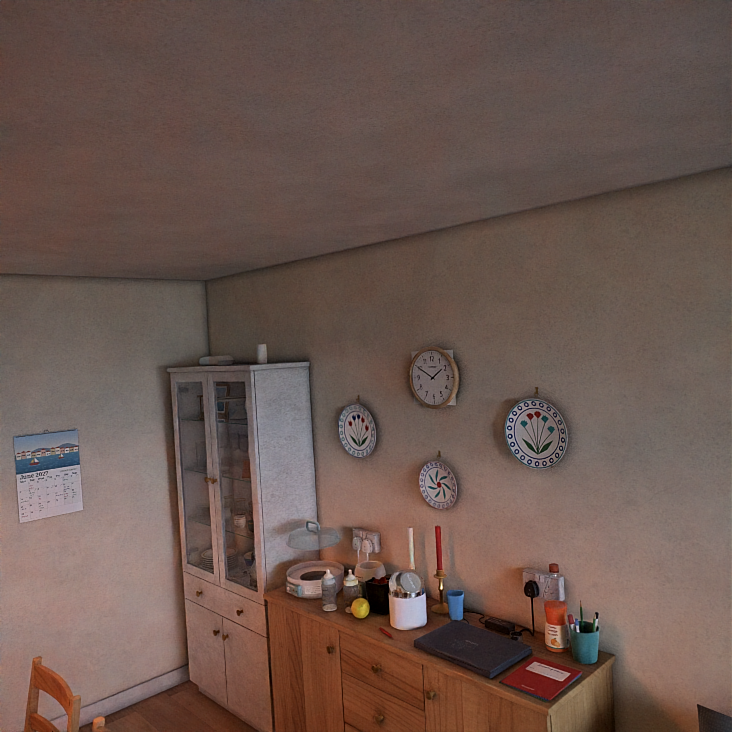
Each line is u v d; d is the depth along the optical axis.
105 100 1.108
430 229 2.533
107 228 2.174
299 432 3.131
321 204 1.994
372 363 2.862
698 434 1.898
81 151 1.368
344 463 3.036
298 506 3.119
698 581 1.922
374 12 0.866
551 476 2.256
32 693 2.120
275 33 0.908
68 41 0.897
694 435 1.906
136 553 3.520
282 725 2.806
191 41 0.918
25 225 2.056
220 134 1.312
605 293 2.076
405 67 1.043
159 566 3.610
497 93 1.174
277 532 3.030
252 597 3.045
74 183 1.608
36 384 3.182
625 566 2.082
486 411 2.438
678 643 1.975
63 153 1.374
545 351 2.244
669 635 1.993
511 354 2.344
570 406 2.188
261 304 3.440
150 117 1.198
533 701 1.873
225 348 3.721
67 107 1.129
